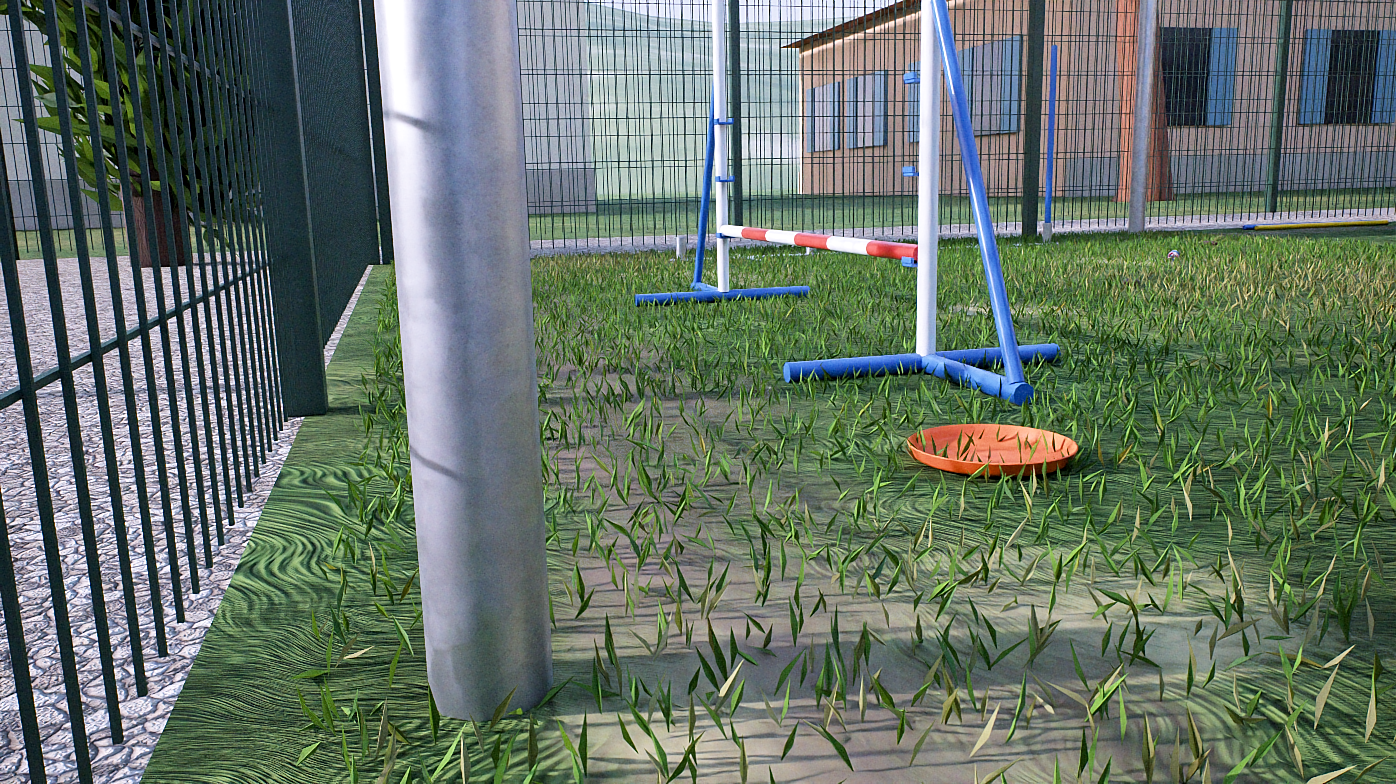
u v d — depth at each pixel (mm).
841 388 1666
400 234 611
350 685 703
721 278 2905
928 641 748
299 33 1953
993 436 1298
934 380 1602
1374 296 2671
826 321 2464
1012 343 1523
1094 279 3107
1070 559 874
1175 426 1361
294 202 1504
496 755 583
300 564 936
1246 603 799
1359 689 663
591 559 930
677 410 1534
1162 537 948
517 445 634
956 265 3941
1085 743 557
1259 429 1334
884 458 1241
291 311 1475
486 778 588
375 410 1589
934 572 853
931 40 1675
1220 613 763
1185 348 1959
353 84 4122
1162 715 638
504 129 602
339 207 2695
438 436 621
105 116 4868
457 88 582
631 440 1289
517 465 636
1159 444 1238
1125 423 1339
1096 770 581
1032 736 617
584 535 994
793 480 1159
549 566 915
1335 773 539
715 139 2841
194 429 799
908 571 815
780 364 1825
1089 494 1081
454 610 641
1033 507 1043
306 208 1512
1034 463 1125
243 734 643
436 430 620
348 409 1602
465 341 608
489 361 613
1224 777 546
